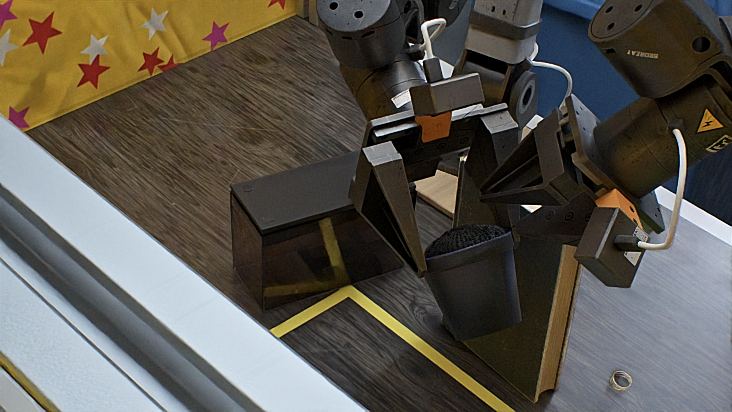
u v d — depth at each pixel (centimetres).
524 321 115.6
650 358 124.5
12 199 25.5
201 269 131.3
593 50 224.5
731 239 139.6
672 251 137.1
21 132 27.1
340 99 156.2
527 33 132.0
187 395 22.8
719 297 131.8
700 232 139.8
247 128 150.6
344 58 105.1
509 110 135.0
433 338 125.2
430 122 103.0
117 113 151.8
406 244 103.3
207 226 136.6
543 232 101.8
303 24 169.2
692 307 130.4
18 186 25.7
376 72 107.2
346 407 21.6
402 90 105.9
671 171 93.5
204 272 131.0
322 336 124.7
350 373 121.1
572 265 111.0
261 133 150.0
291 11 170.2
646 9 86.9
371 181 102.5
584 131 94.2
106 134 148.4
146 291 23.5
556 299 112.4
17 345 22.3
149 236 24.7
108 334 23.9
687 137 91.5
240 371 22.1
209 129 150.1
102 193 140.1
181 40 158.7
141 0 151.0
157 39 155.8
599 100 229.3
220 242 134.7
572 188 93.9
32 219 25.1
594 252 89.9
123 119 150.9
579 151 92.1
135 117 151.3
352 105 155.3
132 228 24.8
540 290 112.1
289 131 150.6
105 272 23.8
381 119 103.0
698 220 141.8
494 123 105.0
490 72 134.3
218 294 23.5
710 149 92.3
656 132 92.1
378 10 101.3
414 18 108.6
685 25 87.1
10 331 22.5
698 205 239.8
